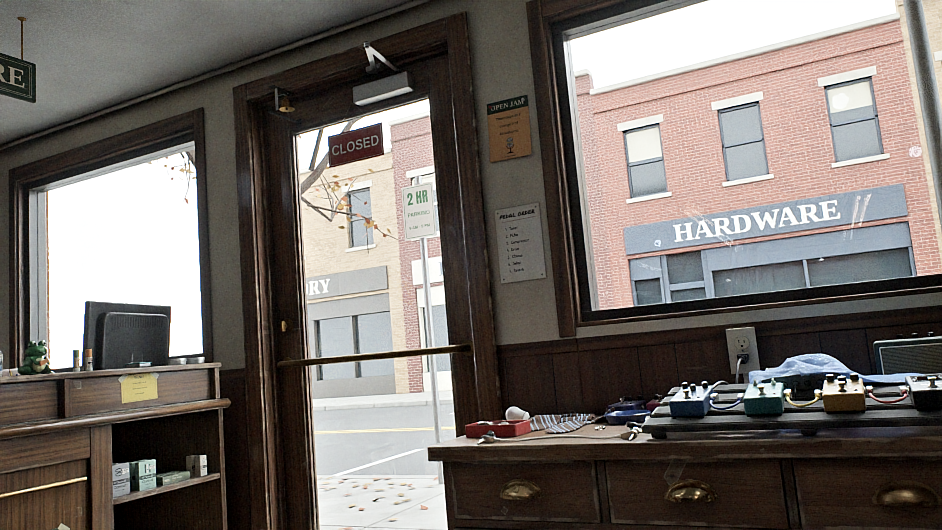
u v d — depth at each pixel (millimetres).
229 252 2684
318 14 2375
